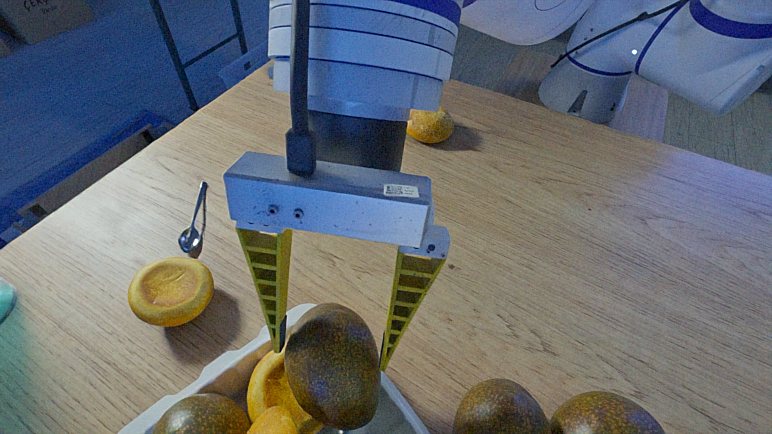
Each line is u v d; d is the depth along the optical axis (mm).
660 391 334
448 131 530
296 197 154
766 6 526
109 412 315
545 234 441
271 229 223
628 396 331
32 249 415
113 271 400
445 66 179
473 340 360
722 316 380
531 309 381
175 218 446
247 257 232
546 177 501
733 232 448
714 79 625
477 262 415
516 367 345
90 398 322
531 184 493
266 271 249
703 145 1704
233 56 2122
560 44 2281
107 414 314
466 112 590
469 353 352
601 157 529
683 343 362
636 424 247
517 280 402
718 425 318
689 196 484
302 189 151
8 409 315
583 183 496
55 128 1696
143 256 412
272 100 600
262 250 229
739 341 364
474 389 283
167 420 250
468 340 360
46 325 361
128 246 420
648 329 370
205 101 1847
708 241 439
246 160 163
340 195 151
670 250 430
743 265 419
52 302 376
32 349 347
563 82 854
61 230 432
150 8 2491
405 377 337
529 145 542
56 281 391
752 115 1857
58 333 357
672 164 522
